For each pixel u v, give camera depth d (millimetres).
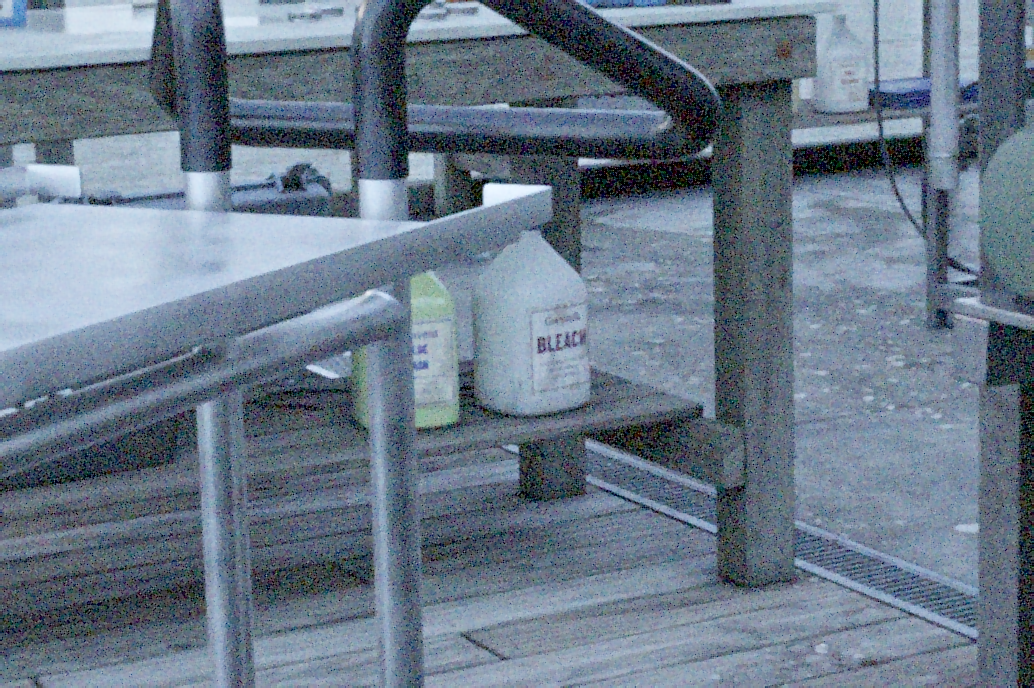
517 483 4506
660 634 3642
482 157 7425
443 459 4694
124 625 3757
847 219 7379
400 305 1399
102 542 4203
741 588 3850
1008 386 1992
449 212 7614
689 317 5979
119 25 3582
